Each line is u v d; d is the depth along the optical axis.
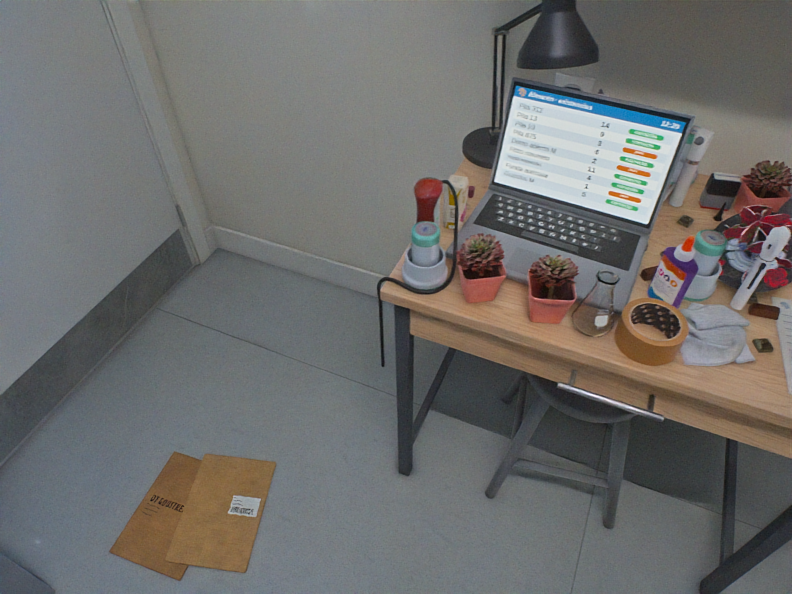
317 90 1.520
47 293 1.561
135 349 1.868
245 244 2.121
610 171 1.049
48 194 1.477
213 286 2.064
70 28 1.399
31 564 1.395
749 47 1.040
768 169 1.047
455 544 1.410
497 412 1.671
